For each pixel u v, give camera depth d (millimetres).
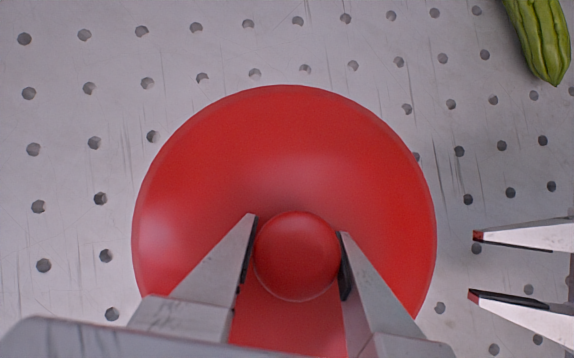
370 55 255
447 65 264
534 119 270
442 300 246
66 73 224
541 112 272
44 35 224
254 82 241
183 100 233
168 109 231
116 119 225
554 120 273
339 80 250
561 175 269
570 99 277
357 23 256
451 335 244
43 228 213
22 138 216
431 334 242
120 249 219
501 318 251
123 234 220
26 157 216
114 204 220
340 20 266
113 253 218
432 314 244
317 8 253
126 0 234
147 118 228
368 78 253
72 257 214
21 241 211
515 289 255
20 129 217
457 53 266
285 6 249
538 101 272
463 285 249
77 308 212
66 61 224
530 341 252
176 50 235
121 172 223
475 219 255
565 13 284
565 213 266
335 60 251
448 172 256
